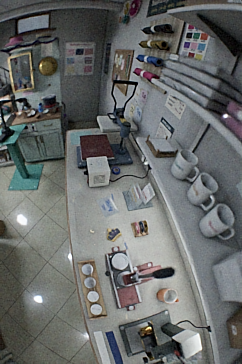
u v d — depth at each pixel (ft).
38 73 4.426
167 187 1.629
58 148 6.871
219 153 1.517
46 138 6.180
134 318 1.685
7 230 4.883
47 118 5.351
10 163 6.913
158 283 2.097
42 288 3.860
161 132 2.790
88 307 1.730
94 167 2.854
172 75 1.097
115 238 2.529
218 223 1.072
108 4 2.312
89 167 2.839
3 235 4.709
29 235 4.981
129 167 3.709
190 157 1.665
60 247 4.939
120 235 2.577
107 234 2.589
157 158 1.928
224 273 0.897
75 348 2.609
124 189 3.262
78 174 3.369
